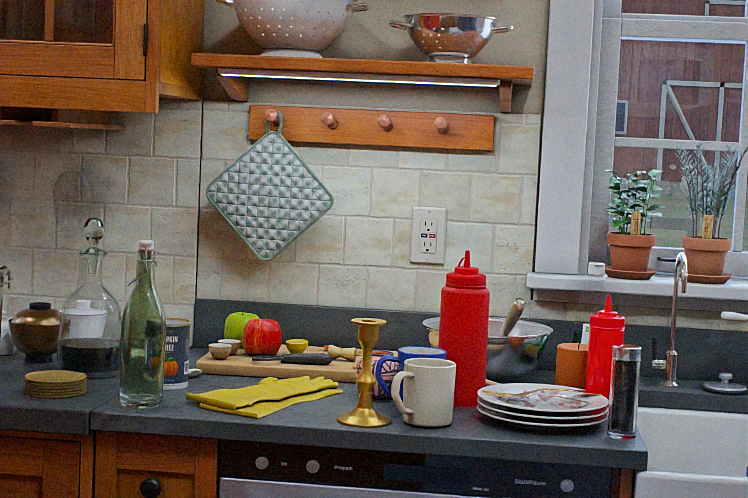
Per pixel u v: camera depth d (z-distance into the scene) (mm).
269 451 1955
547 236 2482
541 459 1883
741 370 2461
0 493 2018
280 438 1926
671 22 2518
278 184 2479
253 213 2490
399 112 2488
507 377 2293
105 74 2233
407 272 2530
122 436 1980
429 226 2511
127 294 2595
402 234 2525
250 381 2252
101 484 1990
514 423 1979
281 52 2345
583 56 2448
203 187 2563
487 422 2007
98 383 2172
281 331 2557
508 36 2481
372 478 1940
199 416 1955
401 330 2530
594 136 2477
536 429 1970
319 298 2554
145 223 2579
